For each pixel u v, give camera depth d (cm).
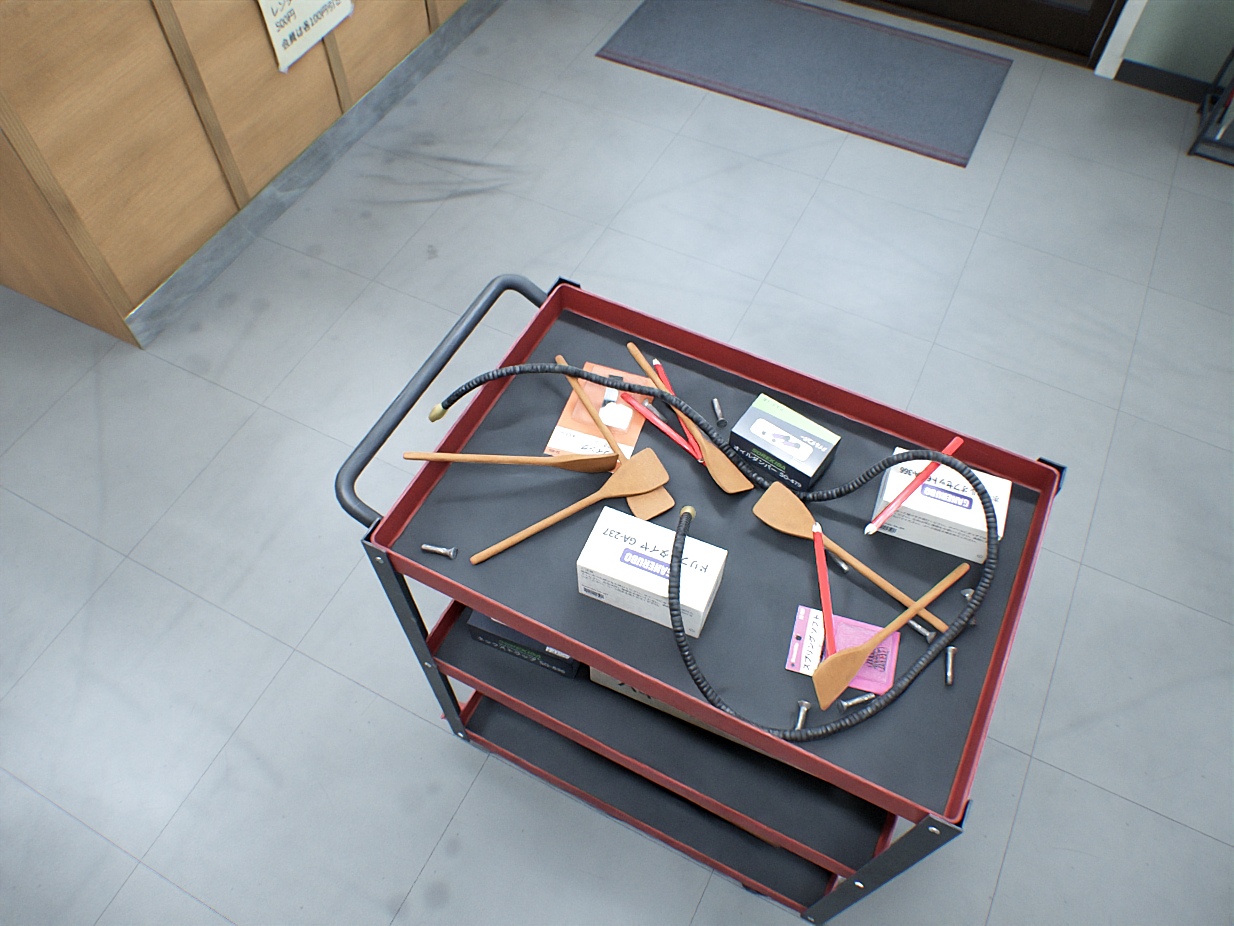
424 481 106.4
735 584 101.5
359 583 188.0
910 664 96.2
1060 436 207.9
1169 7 261.0
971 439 107.2
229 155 223.9
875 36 295.5
